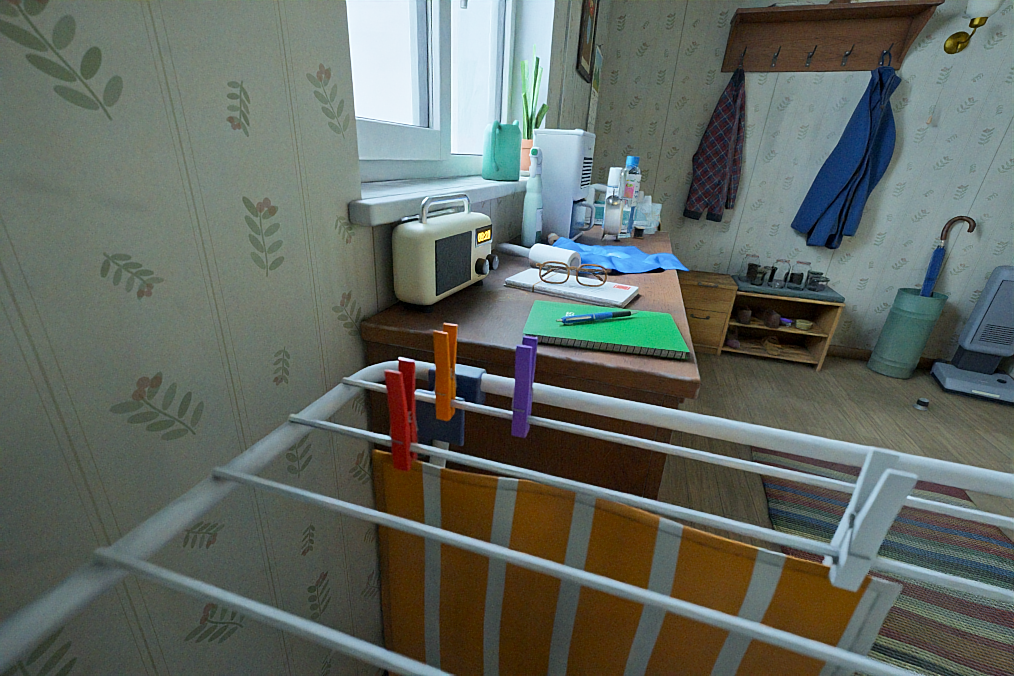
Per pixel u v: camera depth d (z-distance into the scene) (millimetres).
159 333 374
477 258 759
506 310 699
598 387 563
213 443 442
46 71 284
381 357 649
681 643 273
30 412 303
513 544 288
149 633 412
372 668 884
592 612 279
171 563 421
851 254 2623
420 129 924
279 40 443
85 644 361
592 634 289
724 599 252
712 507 1532
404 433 273
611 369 534
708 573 249
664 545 256
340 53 526
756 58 2421
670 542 255
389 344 621
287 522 567
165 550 413
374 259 659
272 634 576
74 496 335
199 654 470
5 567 305
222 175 406
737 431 333
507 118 1509
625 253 1042
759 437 329
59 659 346
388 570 337
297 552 597
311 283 538
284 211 481
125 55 322
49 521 323
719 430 336
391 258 704
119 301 342
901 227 2512
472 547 214
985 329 2399
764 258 2760
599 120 2759
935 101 2294
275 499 539
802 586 237
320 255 546
